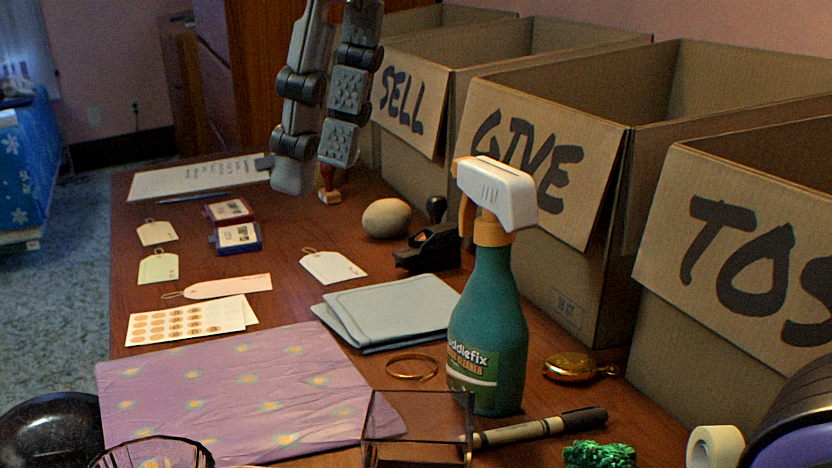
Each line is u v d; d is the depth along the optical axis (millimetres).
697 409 629
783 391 313
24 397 2512
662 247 621
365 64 362
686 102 929
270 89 1769
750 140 603
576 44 1136
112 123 4838
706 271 574
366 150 1446
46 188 3459
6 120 3120
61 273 3476
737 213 538
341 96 374
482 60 1277
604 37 1065
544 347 802
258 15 1681
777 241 506
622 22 1107
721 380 594
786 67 779
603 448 608
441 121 1022
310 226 1233
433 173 1114
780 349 511
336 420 735
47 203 3379
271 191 1429
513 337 661
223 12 1699
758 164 615
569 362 743
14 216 3168
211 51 2149
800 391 296
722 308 560
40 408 1851
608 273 729
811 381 297
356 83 366
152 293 1107
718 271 561
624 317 758
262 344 904
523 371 686
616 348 777
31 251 3803
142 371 897
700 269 580
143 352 951
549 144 766
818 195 478
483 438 667
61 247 3767
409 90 1126
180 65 3509
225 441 738
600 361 762
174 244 1270
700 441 581
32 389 2546
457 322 698
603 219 715
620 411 688
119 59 4630
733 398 584
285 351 881
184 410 809
